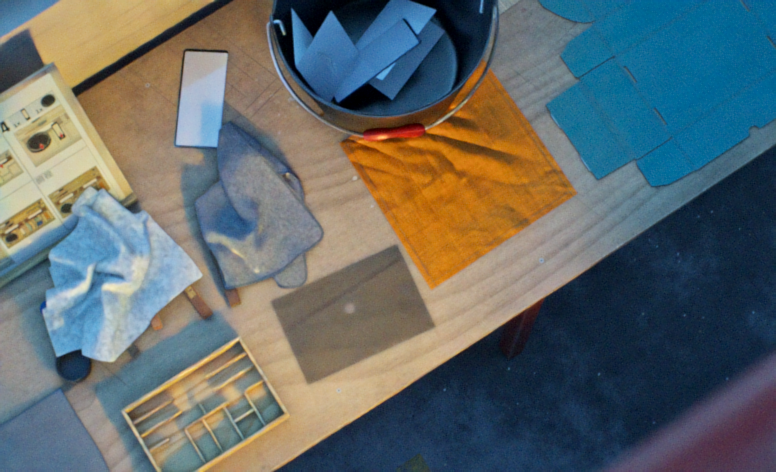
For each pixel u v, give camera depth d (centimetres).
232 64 257.4
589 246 249.2
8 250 245.5
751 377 17.4
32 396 244.3
